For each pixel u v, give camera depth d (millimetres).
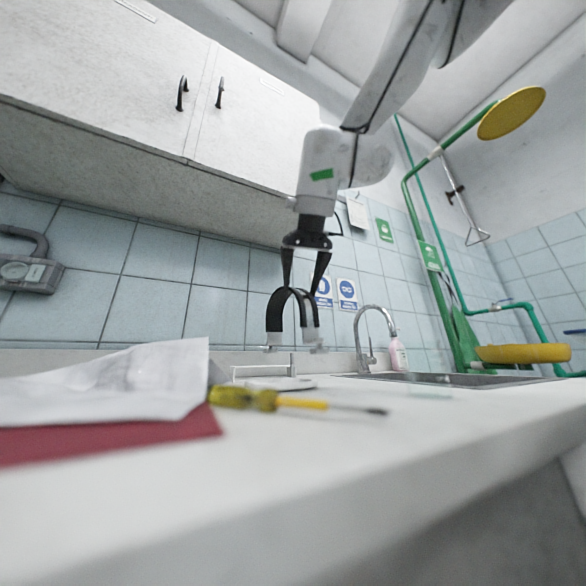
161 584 58
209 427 148
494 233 1955
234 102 655
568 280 1524
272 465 97
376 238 1257
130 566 57
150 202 631
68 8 507
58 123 421
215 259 760
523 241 1768
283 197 626
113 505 71
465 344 1164
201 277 714
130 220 680
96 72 477
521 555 159
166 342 337
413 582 119
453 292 1338
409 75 311
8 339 473
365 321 973
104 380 315
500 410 196
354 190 1351
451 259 1594
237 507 72
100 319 557
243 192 598
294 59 1664
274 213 684
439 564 129
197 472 92
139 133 468
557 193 1636
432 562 128
